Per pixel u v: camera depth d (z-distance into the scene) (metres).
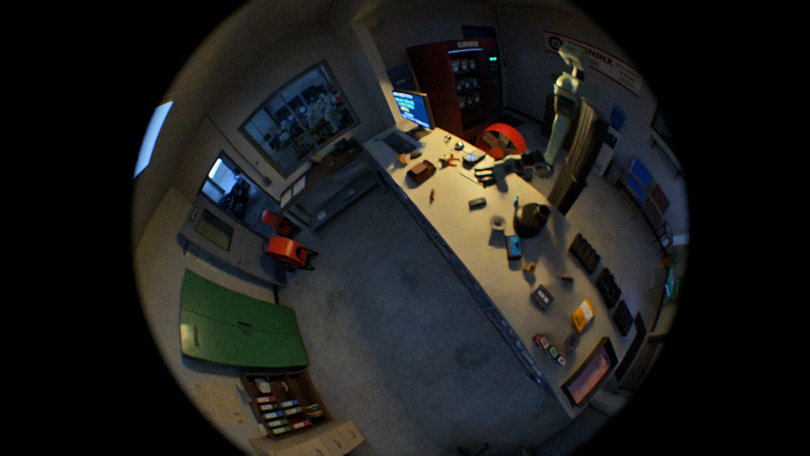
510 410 0.780
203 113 0.481
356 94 1.710
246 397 0.441
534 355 0.463
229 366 0.568
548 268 0.628
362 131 2.162
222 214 1.525
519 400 0.818
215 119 0.738
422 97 0.959
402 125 1.618
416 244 2.051
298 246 2.023
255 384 0.759
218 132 0.886
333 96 11.308
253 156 1.477
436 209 0.977
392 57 1.477
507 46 1.561
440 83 1.564
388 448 0.747
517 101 2.581
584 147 0.493
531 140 2.338
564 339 0.434
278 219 2.400
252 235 2.108
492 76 1.462
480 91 1.818
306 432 0.580
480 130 2.125
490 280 0.706
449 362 1.305
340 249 2.360
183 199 0.812
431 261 1.894
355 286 2.008
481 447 0.542
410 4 0.783
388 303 1.793
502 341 1.254
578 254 0.558
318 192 2.483
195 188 0.974
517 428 0.574
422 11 0.922
